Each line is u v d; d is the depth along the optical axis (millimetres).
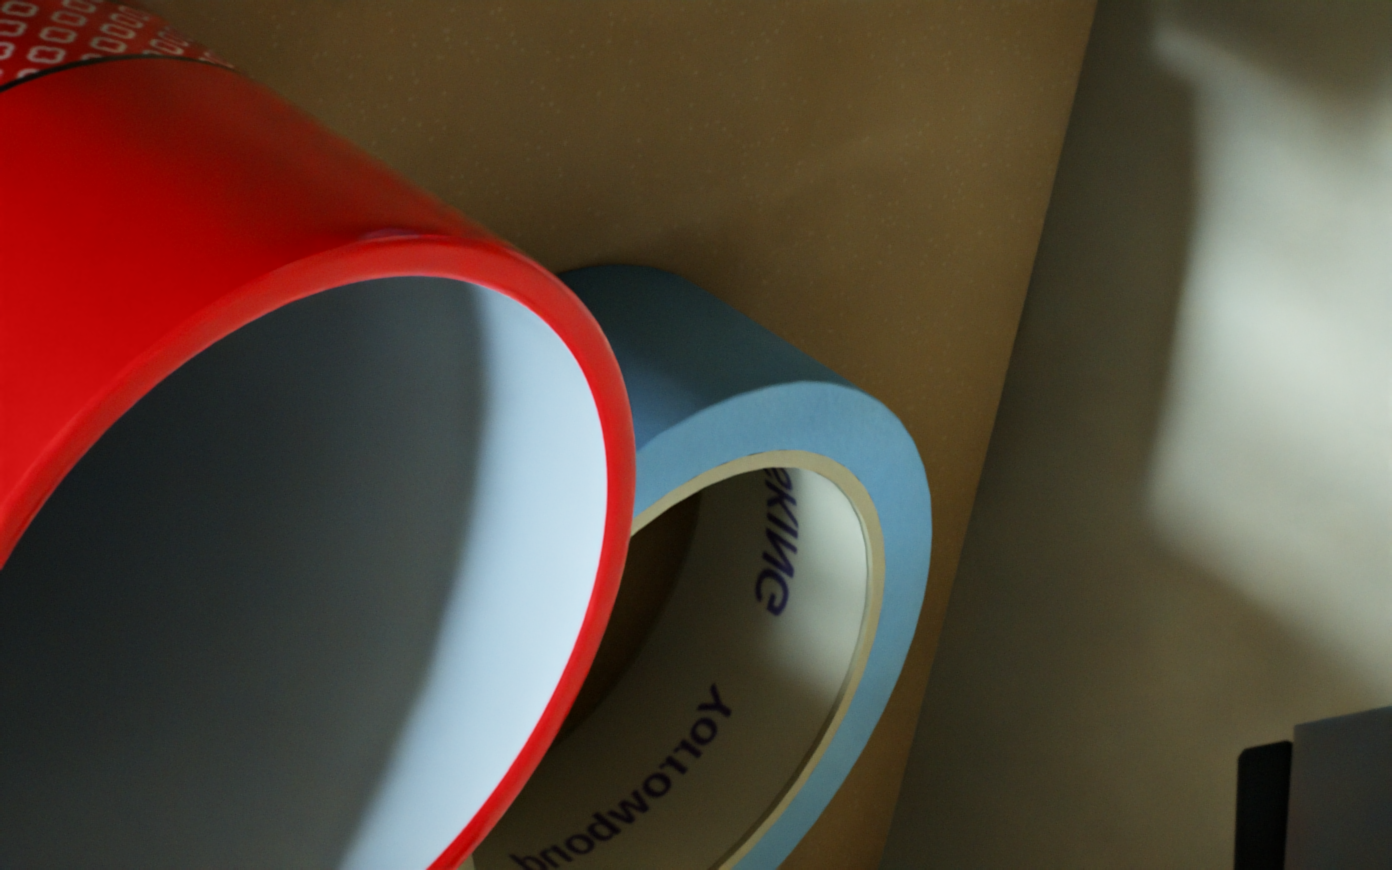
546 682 285
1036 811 554
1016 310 493
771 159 428
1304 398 489
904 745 535
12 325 230
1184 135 494
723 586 453
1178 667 522
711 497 451
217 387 315
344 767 292
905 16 434
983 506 546
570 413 273
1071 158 513
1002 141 467
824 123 433
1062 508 533
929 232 465
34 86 252
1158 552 519
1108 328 516
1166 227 501
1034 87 467
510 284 251
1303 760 91
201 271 231
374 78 364
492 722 287
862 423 408
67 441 223
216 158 245
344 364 300
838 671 439
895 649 443
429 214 247
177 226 235
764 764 444
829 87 429
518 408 280
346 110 363
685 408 381
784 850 448
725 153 420
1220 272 495
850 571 432
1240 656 511
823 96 429
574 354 262
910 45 439
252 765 295
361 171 251
